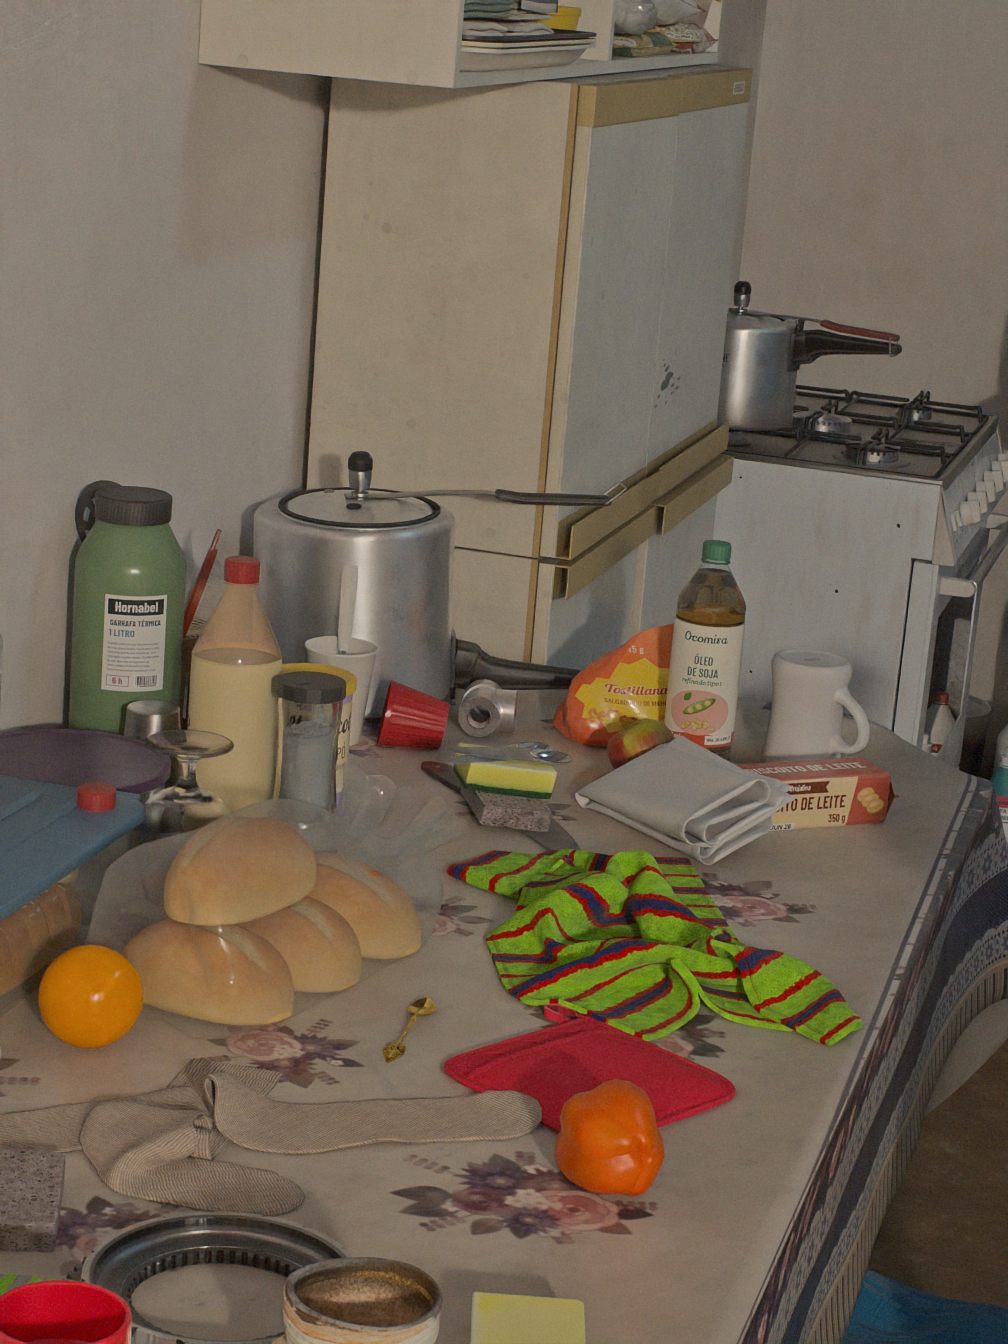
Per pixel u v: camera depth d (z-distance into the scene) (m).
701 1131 2.062
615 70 3.394
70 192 2.617
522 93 3.126
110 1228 1.838
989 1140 4.048
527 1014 2.259
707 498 3.895
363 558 2.981
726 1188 1.961
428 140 3.170
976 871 2.961
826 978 2.321
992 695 5.770
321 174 3.260
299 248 3.226
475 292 3.194
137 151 2.750
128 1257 1.778
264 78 3.044
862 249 5.639
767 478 4.434
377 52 2.802
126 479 2.843
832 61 5.571
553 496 3.105
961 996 2.942
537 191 3.146
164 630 2.675
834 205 5.635
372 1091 2.086
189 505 3.018
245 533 3.195
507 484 3.236
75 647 2.691
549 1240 1.871
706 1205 1.935
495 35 2.965
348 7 2.800
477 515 3.255
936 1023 2.825
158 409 2.896
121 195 2.729
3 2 2.431
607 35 3.347
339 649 2.959
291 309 3.231
